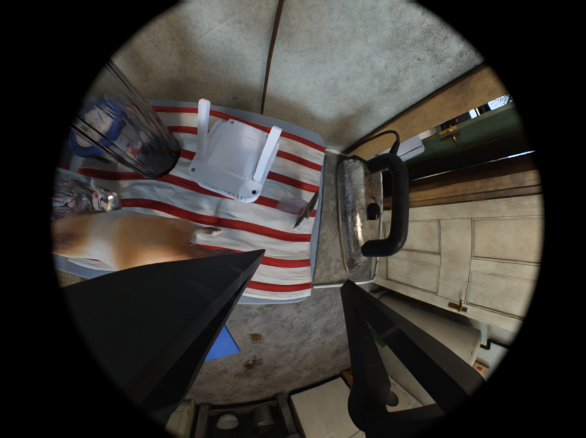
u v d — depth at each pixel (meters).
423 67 0.112
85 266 0.085
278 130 0.119
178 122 0.153
